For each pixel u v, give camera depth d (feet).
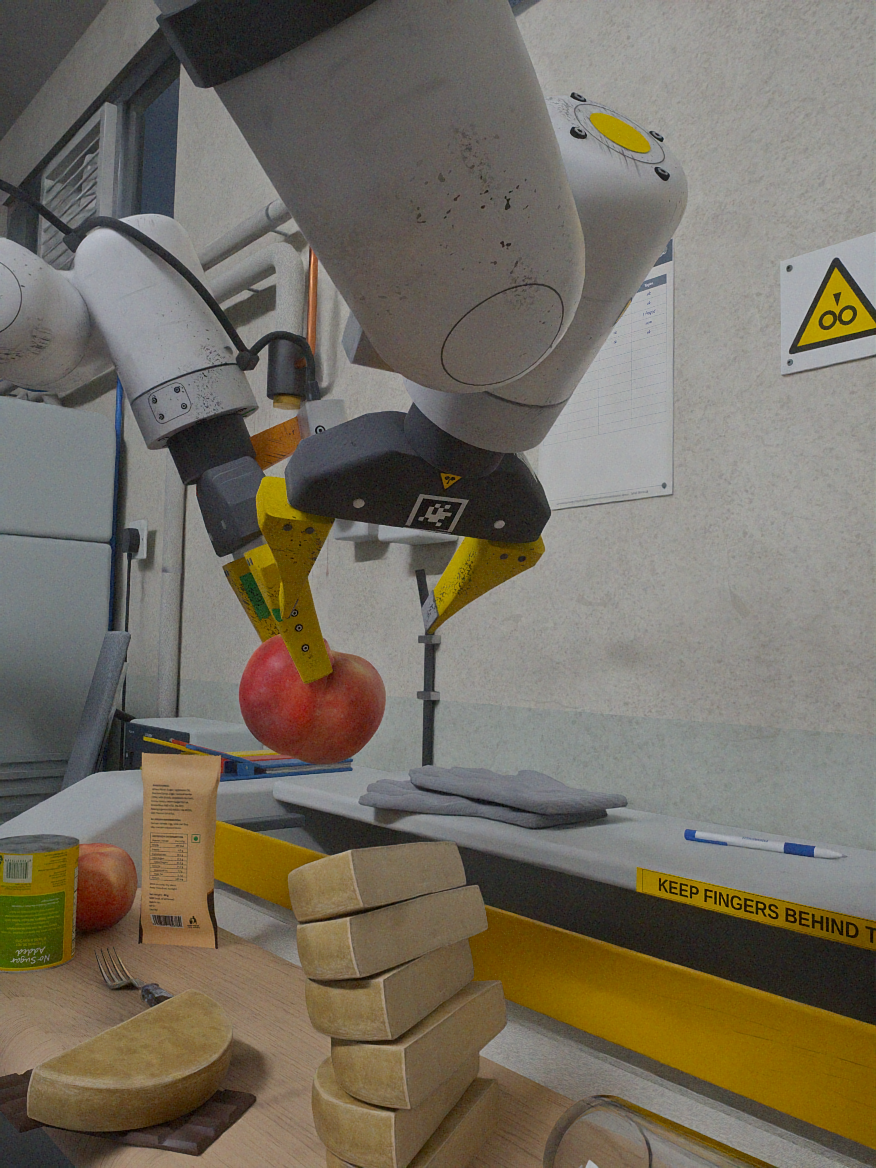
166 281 1.919
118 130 8.432
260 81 0.766
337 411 1.991
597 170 1.132
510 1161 1.739
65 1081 1.752
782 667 3.212
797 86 3.289
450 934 1.778
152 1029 1.969
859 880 2.457
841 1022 1.785
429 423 1.469
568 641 3.945
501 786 3.371
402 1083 1.487
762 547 3.295
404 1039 1.543
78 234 1.957
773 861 2.668
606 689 3.779
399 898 1.667
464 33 0.766
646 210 1.158
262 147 0.806
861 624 3.015
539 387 1.343
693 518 3.516
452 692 4.473
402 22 0.744
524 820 3.087
